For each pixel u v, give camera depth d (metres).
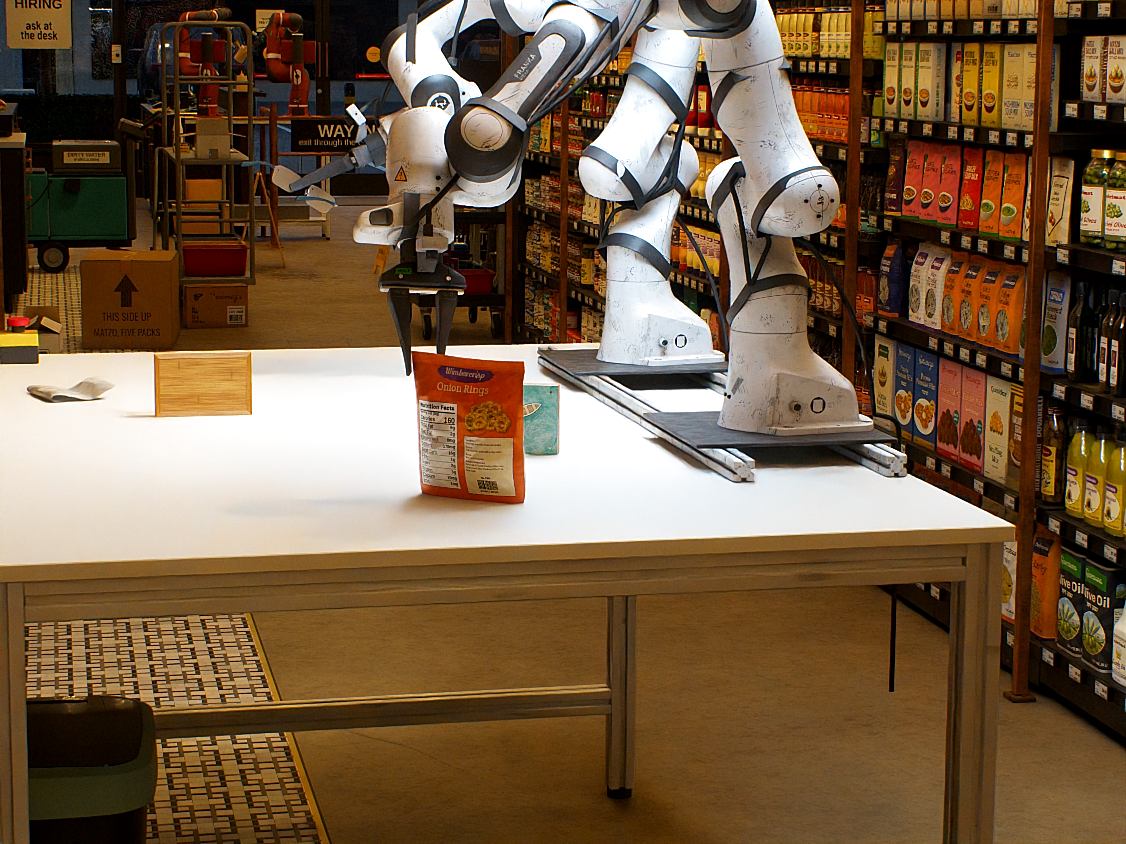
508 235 11.775
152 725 3.250
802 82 7.404
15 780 2.789
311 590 2.843
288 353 4.573
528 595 2.891
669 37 4.074
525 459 3.448
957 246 6.065
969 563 3.011
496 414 3.097
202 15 17.841
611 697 4.826
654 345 4.188
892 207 6.608
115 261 11.648
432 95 4.099
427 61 4.115
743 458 3.295
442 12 4.154
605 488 3.231
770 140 3.397
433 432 3.134
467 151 3.113
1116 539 5.255
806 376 3.473
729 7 3.285
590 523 2.998
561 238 10.509
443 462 3.135
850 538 2.960
